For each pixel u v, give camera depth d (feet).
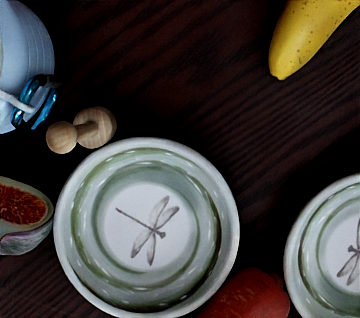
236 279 1.098
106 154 1.043
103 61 1.091
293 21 1.049
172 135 1.131
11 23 0.826
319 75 1.167
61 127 0.753
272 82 1.153
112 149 1.041
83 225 1.085
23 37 0.845
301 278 1.159
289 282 1.125
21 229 0.968
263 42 1.141
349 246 1.189
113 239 1.107
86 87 1.091
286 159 1.175
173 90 1.121
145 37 1.100
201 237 1.133
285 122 1.167
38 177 1.094
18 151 1.081
